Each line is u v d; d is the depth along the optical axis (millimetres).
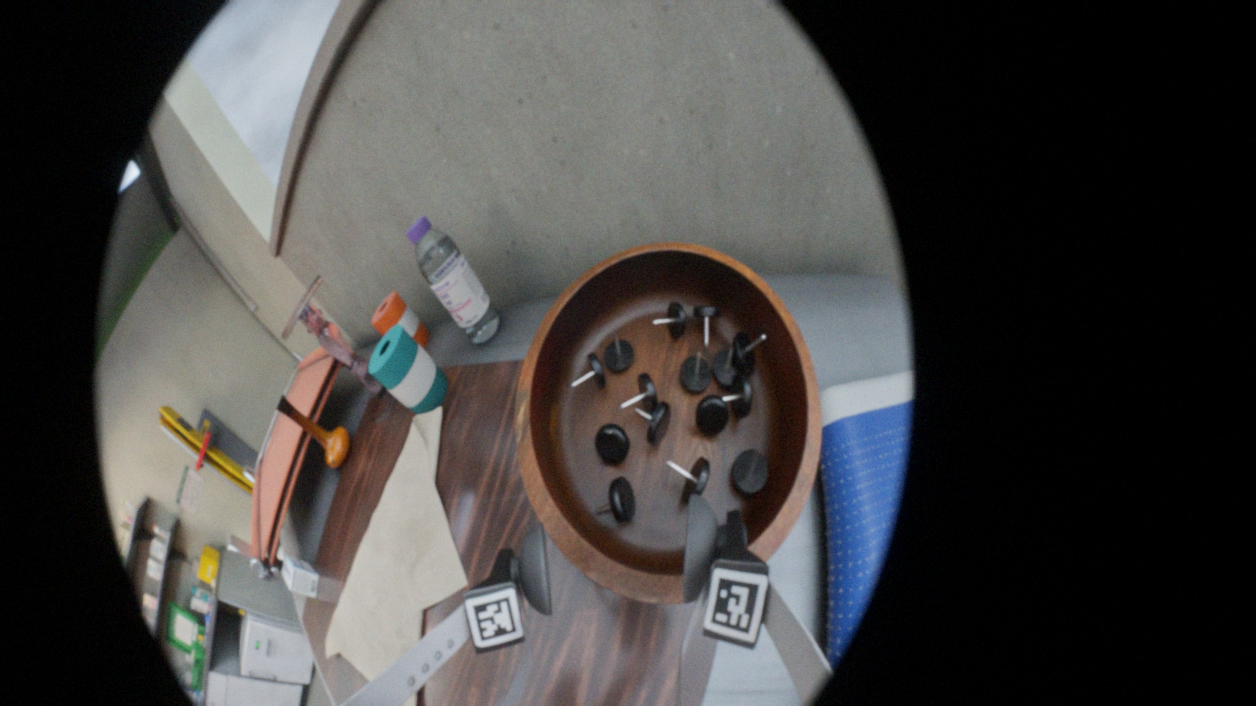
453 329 464
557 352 235
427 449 332
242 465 1101
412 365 322
